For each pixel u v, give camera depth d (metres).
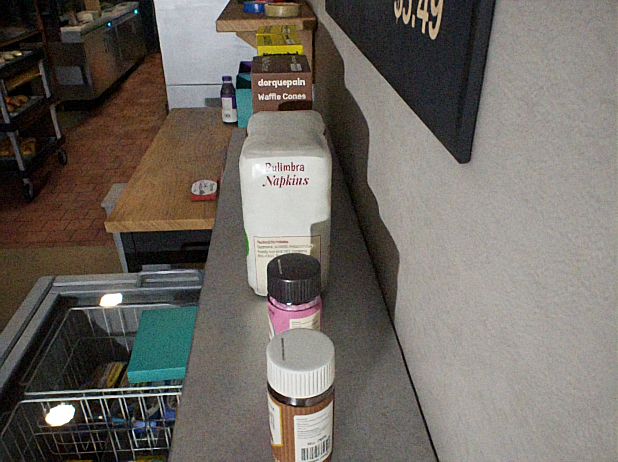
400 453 0.388
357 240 0.669
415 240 0.426
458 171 0.319
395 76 0.437
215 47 2.924
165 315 1.153
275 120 0.575
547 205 0.215
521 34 0.232
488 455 0.289
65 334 1.258
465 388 0.322
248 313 0.538
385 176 0.534
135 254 1.541
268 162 0.479
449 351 0.350
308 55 1.341
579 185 0.192
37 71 5.198
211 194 1.592
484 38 0.263
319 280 0.417
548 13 0.208
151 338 1.086
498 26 0.255
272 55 0.787
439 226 0.361
